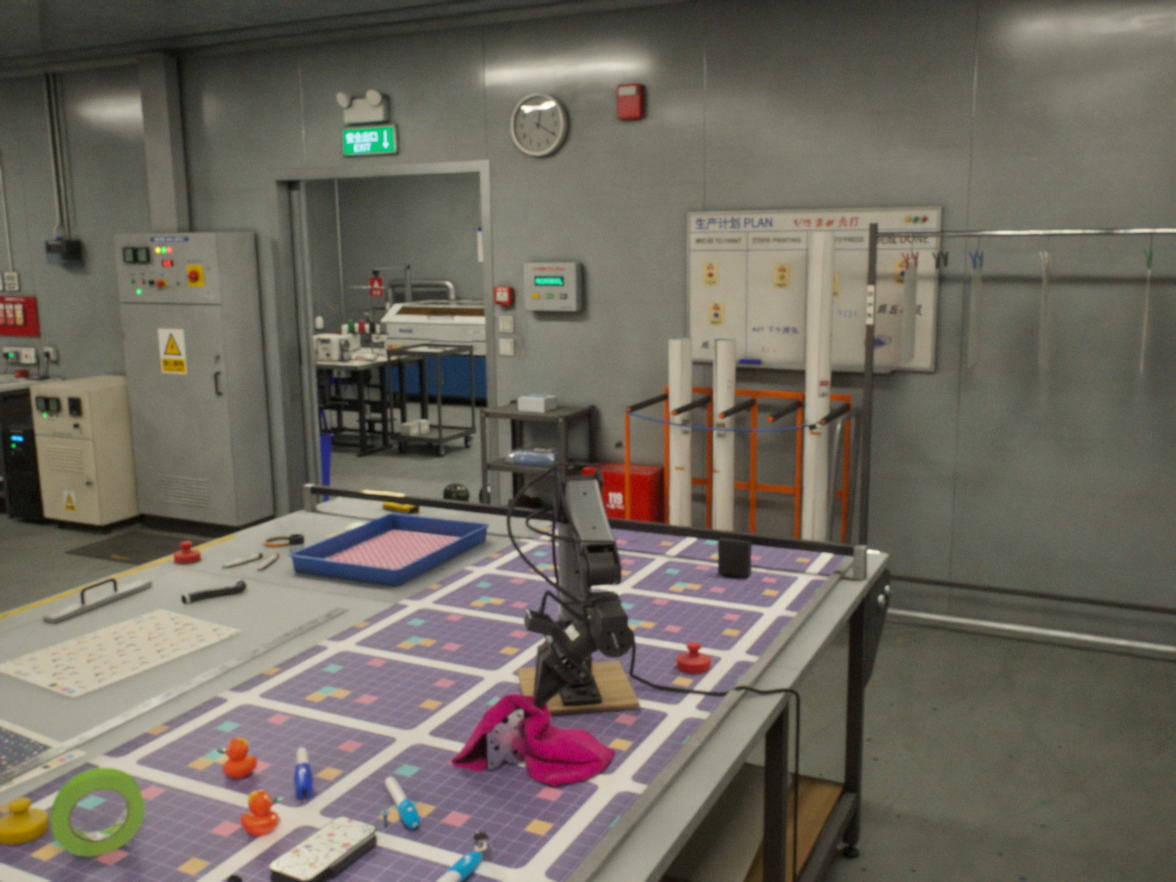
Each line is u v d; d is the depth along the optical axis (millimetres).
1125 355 4474
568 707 2044
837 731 3901
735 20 4944
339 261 13438
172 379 6427
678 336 5329
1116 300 4454
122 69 6635
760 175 5014
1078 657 4538
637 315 5406
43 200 7135
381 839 1626
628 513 4980
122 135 6728
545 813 1693
